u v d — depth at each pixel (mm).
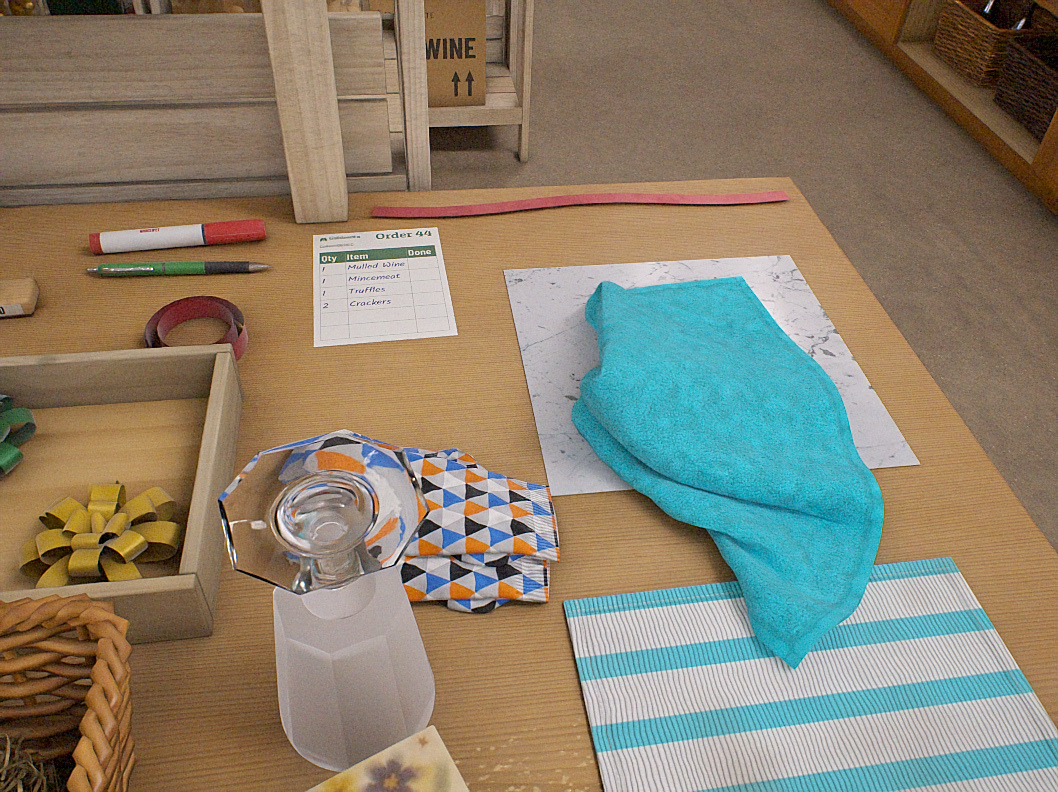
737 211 806
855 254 2390
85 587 437
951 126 2982
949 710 452
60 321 656
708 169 2703
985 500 561
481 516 505
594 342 660
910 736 441
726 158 2758
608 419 534
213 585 480
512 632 479
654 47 3384
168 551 494
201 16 713
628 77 3174
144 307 672
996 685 463
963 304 2242
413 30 740
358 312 677
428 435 585
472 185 2581
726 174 2684
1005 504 559
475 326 670
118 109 752
